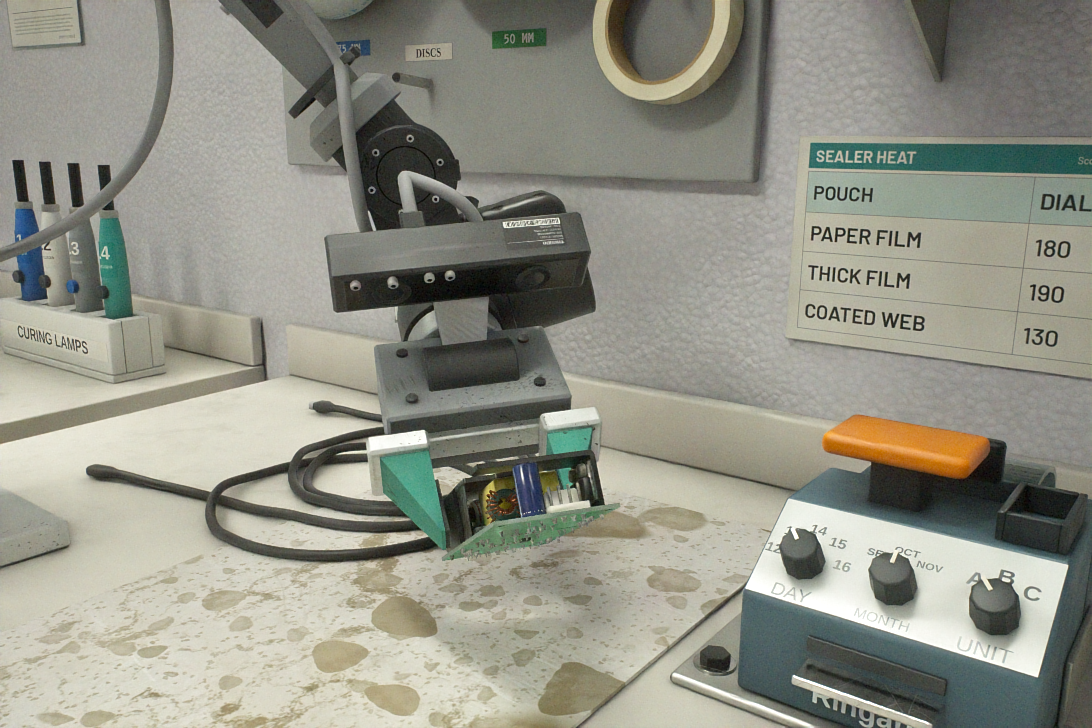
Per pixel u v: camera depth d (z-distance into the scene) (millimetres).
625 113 669
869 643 368
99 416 850
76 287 935
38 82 1138
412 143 505
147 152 512
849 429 418
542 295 532
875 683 368
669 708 403
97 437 749
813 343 634
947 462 386
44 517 554
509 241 461
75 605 481
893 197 584
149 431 765
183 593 494
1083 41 515
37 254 999
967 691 349
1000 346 564
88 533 573
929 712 350
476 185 778
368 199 508
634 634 456
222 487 616
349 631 457
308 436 755
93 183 1111
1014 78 537
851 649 372
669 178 659
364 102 497
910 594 367
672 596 493
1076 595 378
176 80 983
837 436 412
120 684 414
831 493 427
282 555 531
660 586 504
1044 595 354
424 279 451
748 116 617
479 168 754
